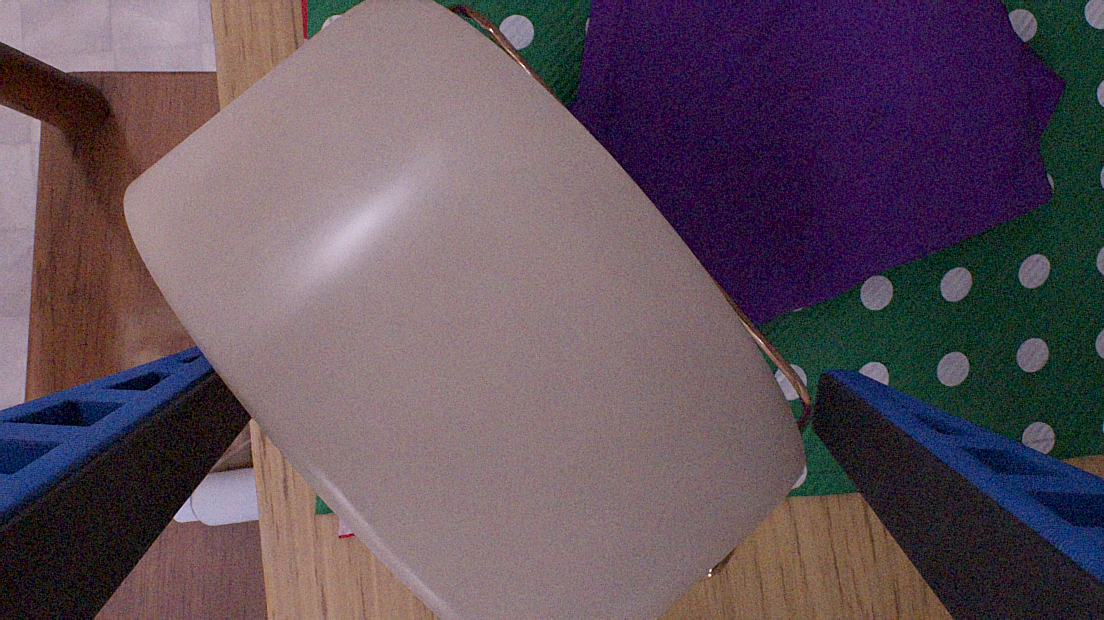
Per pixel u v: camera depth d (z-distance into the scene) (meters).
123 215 0.533
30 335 0.527
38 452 0.068
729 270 0.251
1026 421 0.268
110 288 0.531
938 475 0.079
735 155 0.259
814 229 0.254
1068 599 0.060
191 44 0.980
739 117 0.259
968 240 0.270
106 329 0.530
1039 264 0.271
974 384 0.267
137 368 0.089
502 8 0.259
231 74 0.253
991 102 0.253
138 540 0.073
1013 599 0.066
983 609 0.070
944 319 0.268
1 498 0.057
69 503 0.062
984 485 0.073
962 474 0.076
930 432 0.087
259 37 0.254
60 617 0.061
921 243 0.254
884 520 0.089
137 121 0.536
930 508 0.080
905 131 0.257
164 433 0.078
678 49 0.254
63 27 0.968
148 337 0.532
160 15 0.978
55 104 0.489
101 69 0.970
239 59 0.253
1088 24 0.275
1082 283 0.272
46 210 0.529
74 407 0.079
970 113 0.254
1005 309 0.270
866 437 0.095
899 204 0.254
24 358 0.952
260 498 0.250
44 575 0.059
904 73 0.258
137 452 0.072
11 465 0.069
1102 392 0.271
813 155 0.260
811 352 0.264
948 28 0.254
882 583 0.265
